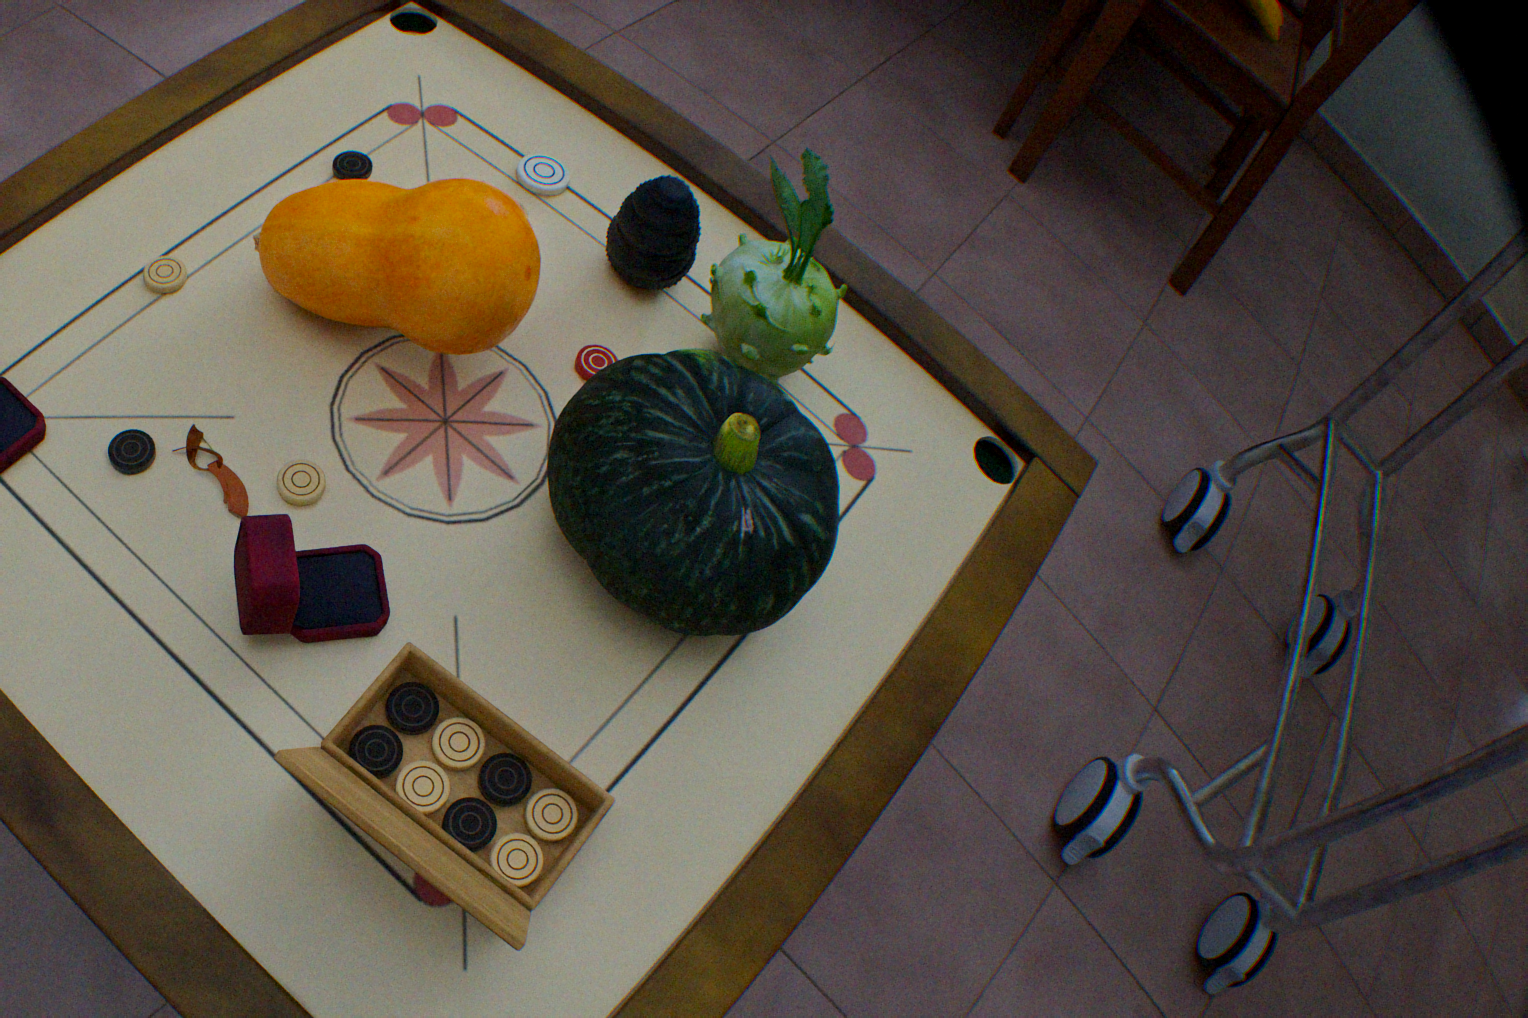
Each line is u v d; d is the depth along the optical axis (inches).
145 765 25.56
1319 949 41.34
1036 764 45.40
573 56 33.66
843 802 24.68
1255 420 53.57
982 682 46.87
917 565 27.68
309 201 27.27
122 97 59.03
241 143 32.54
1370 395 37.96
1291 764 45.21
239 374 29.36
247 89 33.21
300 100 33.31
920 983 41.88
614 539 24.25
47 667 26.38
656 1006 23.03
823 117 60.28
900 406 29.55
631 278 29.89
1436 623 48.66
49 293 30.35
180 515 27.84
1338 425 40.80
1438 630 48.47
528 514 27.97
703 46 62.21
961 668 25.94
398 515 27.91
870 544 27.88
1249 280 58.34
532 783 25.30
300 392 29.18
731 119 59.63
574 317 30.26
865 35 64.09
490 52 34.44
